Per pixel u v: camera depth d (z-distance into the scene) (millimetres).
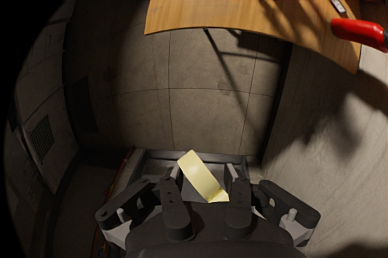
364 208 265
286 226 78
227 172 142
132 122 1142
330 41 219
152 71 868
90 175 1096
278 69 905
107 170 1207
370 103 247
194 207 82
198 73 925
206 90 1018
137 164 1193
